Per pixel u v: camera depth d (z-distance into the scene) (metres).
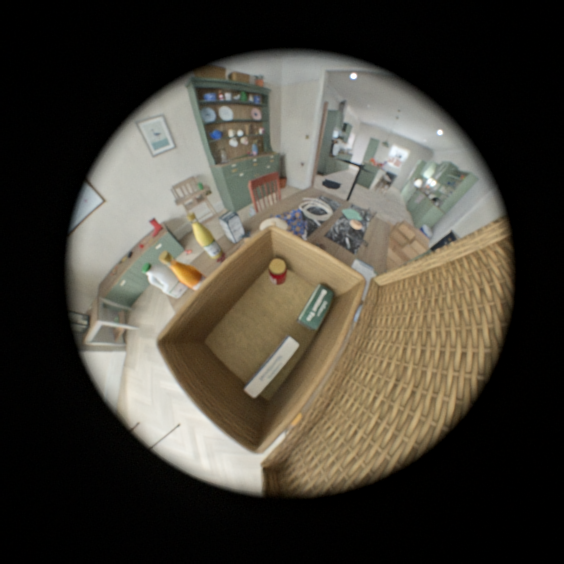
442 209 1.478
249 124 1.139
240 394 0.208
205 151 1.026
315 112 1.063
